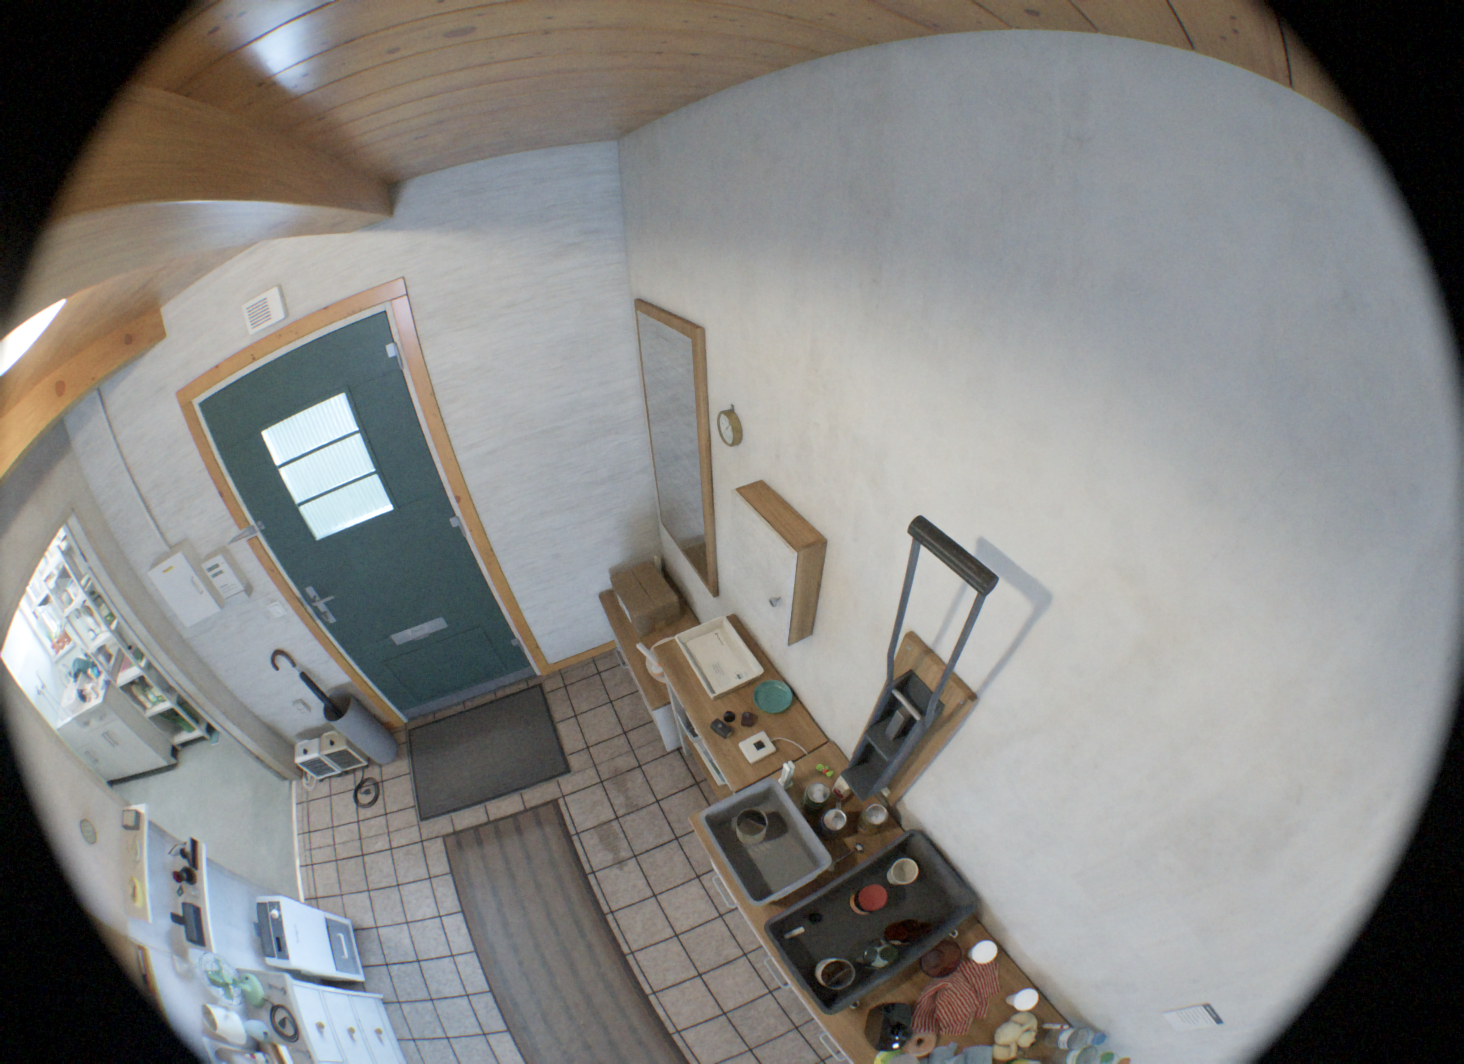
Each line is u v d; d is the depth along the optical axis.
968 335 0.503
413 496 1.569
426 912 1.324
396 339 1.234
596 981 1.214
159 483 0.827
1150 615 0.374
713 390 1.222
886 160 0.480
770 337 0.899
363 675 1.826
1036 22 0.188
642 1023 1.076
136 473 0.724
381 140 0.491
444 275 1.208
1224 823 0.255
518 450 1.709
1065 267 0.350
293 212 0.374
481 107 0.526
